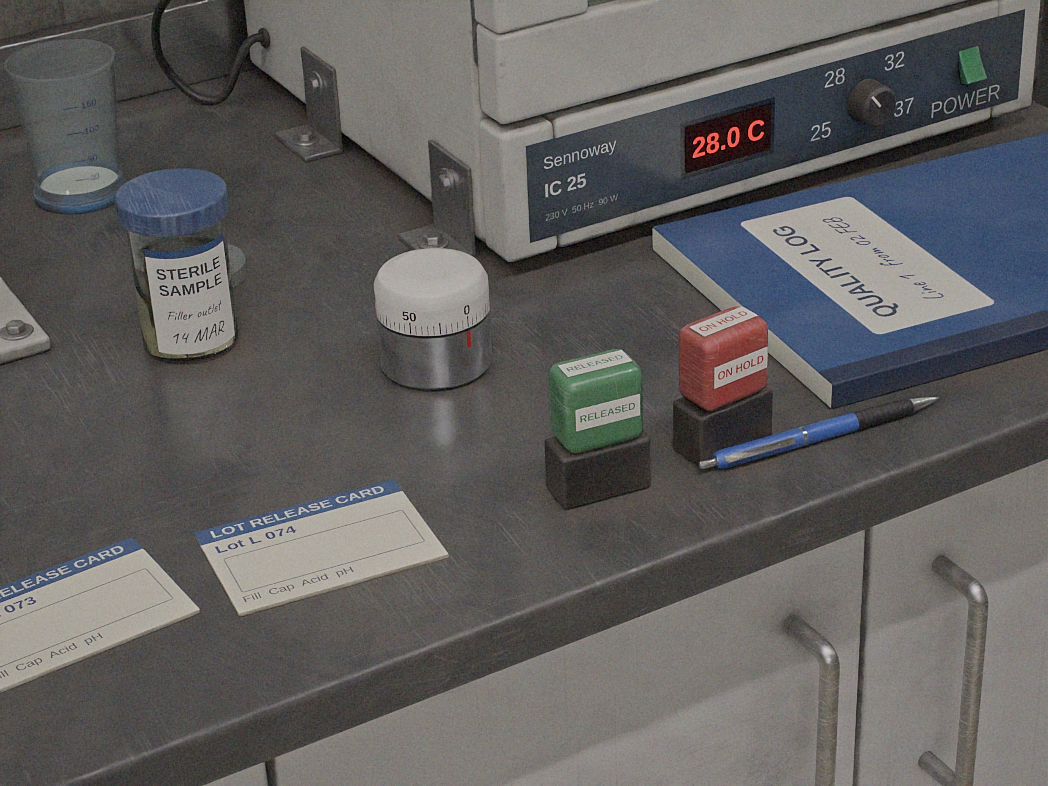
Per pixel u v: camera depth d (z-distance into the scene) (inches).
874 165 54.89
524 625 39.38
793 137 52.59
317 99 57.07
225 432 45.03
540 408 45.35
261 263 51.59
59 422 45.65
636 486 42.39
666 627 43.63
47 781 35.77
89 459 44.34
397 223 53.14
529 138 48.66
